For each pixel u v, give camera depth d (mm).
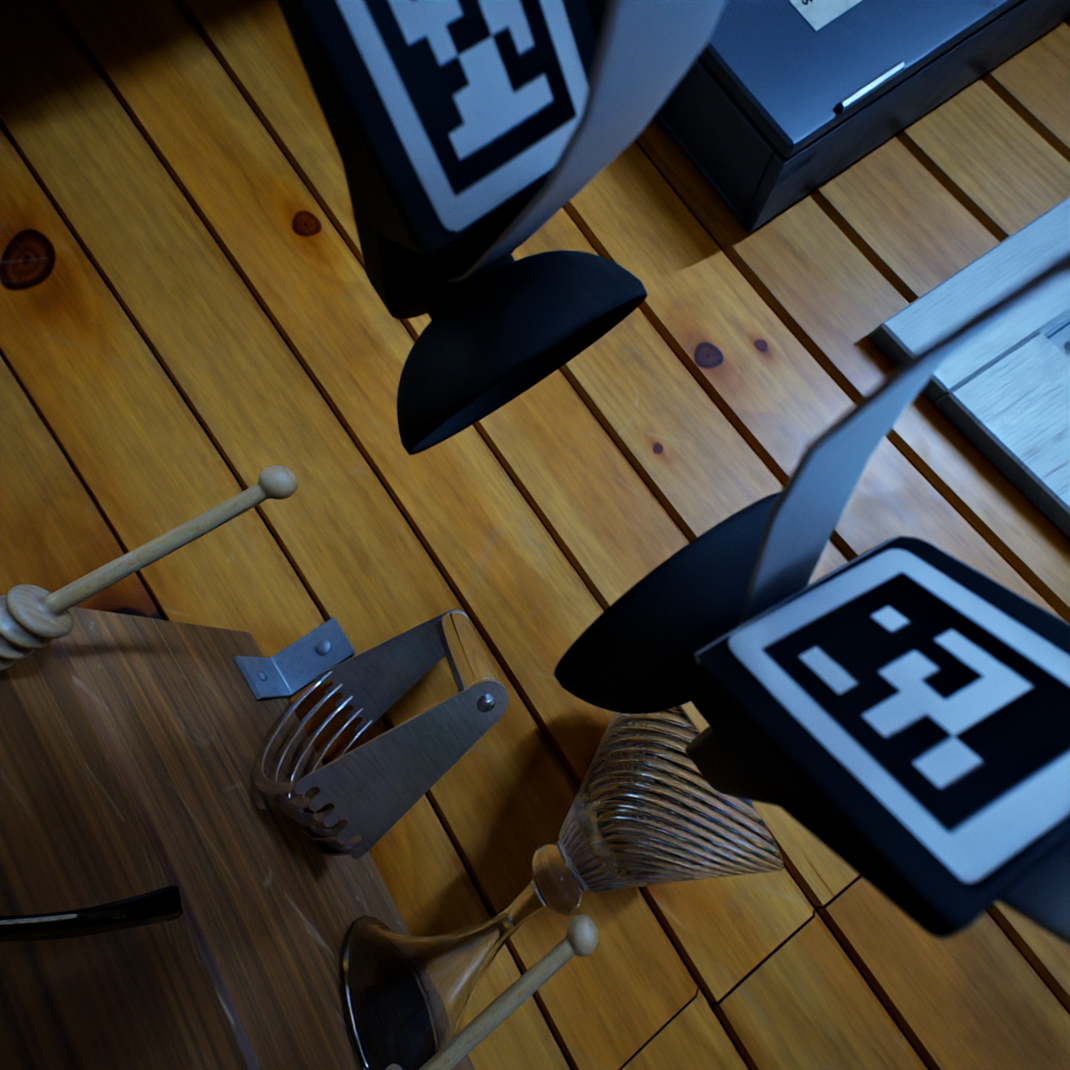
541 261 69
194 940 217
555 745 401
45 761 203
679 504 440
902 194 504
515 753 396
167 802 240
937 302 461
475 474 444
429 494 439
